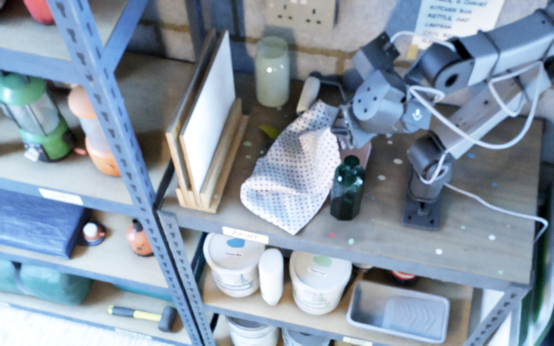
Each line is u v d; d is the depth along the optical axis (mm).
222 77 1115
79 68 862
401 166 1214
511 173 1199
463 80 871
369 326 1470
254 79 1334
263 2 1180
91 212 1645
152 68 1355
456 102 1281
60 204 1605
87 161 1238
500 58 859
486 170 1204
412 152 1069
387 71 892
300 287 1411
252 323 1729
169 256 1359
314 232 1147
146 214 1199
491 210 1160
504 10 1074
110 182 1212
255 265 1429
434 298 1510
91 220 1627
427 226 1135
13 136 1271
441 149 1027
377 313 1538
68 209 1596
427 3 1093
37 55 866
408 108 891
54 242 1551
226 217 1167
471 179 1195
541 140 1238
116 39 898
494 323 1245
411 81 901
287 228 1142
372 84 853
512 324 1164
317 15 1136
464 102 1276
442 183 1099
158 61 1365
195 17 1247
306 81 1289
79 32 799
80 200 1220
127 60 1368
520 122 1258
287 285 1585
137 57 1372
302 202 1177
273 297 1461
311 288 1395
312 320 1536
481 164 1211
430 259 1114
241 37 1270
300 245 1159
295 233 1147
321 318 1538
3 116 1297
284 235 1146
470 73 864
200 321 1685
